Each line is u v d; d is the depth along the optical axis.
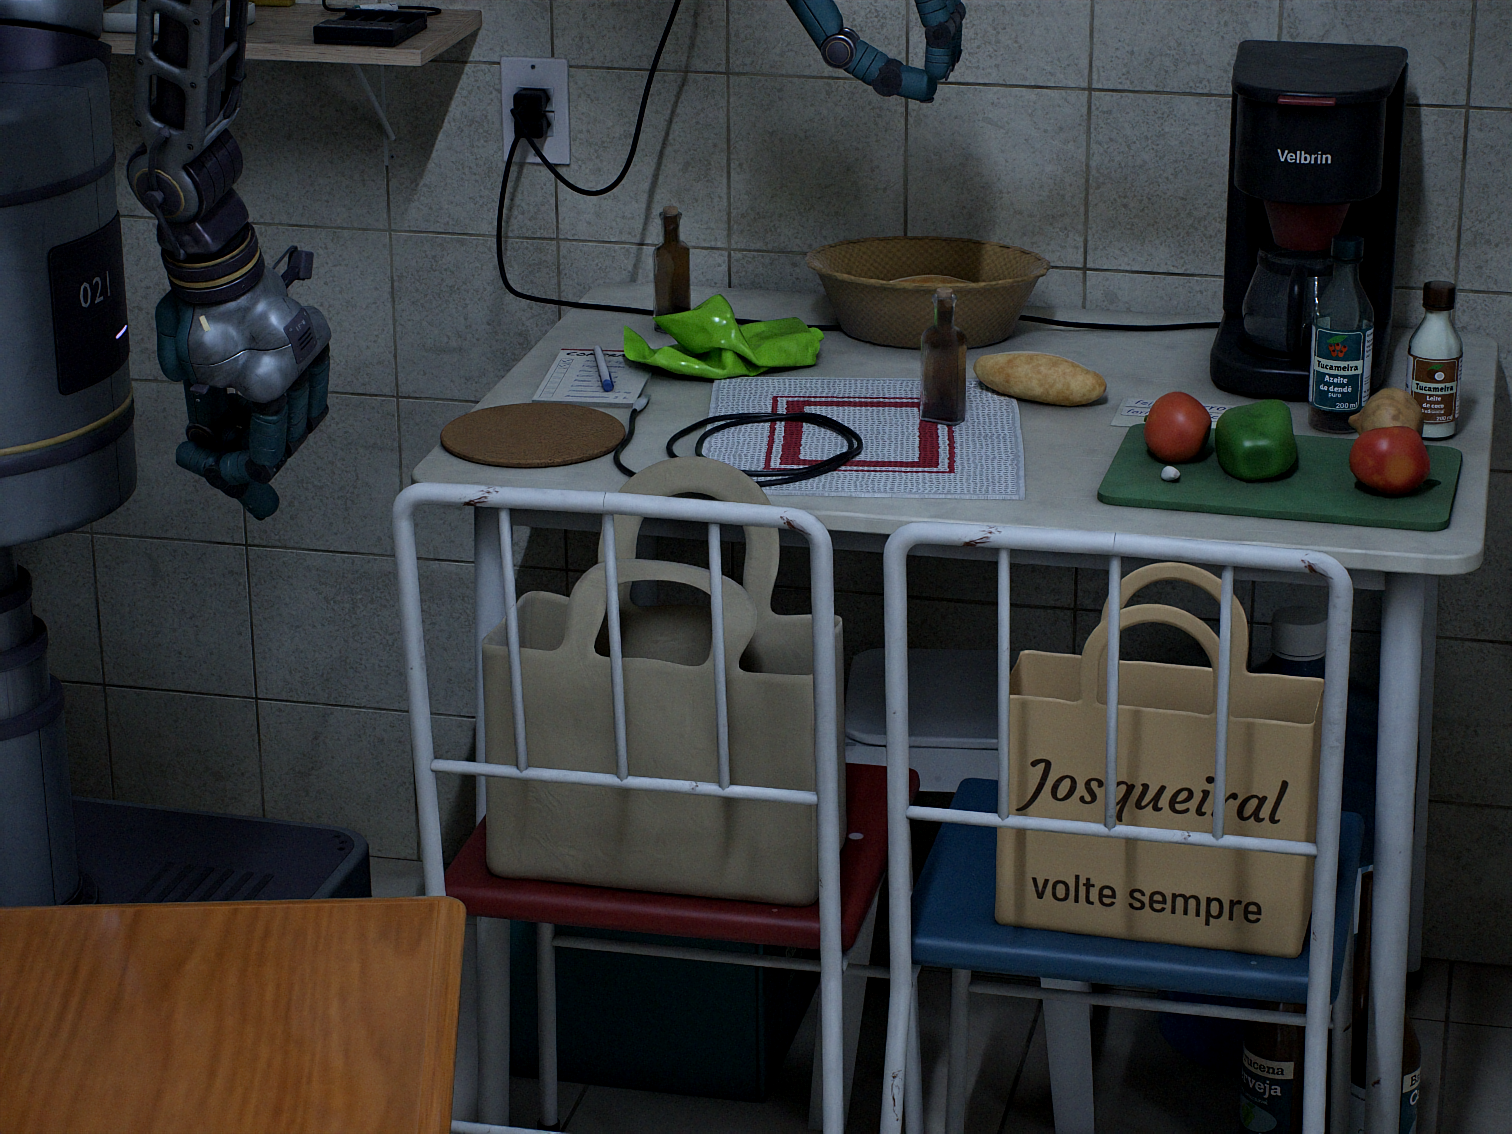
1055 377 3.328
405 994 2.263
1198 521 3.034
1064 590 3.805
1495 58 3.487
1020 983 3.818
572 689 2.953
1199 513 3.054
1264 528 3.016
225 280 2.860
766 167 3.707
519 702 2.879
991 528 2.691
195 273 2.851
